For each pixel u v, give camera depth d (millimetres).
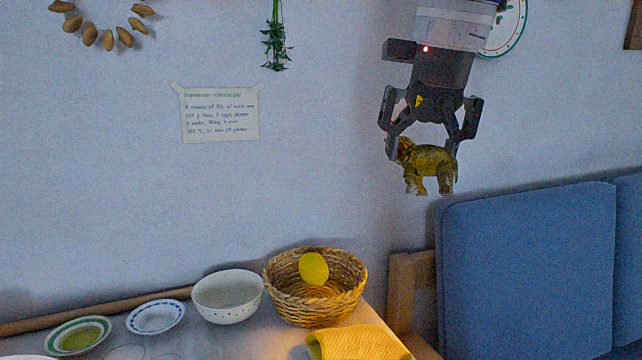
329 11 782
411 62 584
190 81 719
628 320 1161
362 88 858
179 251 804
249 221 845
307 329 720
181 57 702
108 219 733
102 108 677
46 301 732
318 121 840
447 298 938
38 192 676
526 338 999
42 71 630
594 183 1092
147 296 778
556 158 1173
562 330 1048
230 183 804
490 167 1078
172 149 741
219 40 718
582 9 1042
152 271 794
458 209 905
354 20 807
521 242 951
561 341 1050
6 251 683
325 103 835
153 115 712
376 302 1058
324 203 905
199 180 778
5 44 602
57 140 665
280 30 712
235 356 653
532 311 998
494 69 985
